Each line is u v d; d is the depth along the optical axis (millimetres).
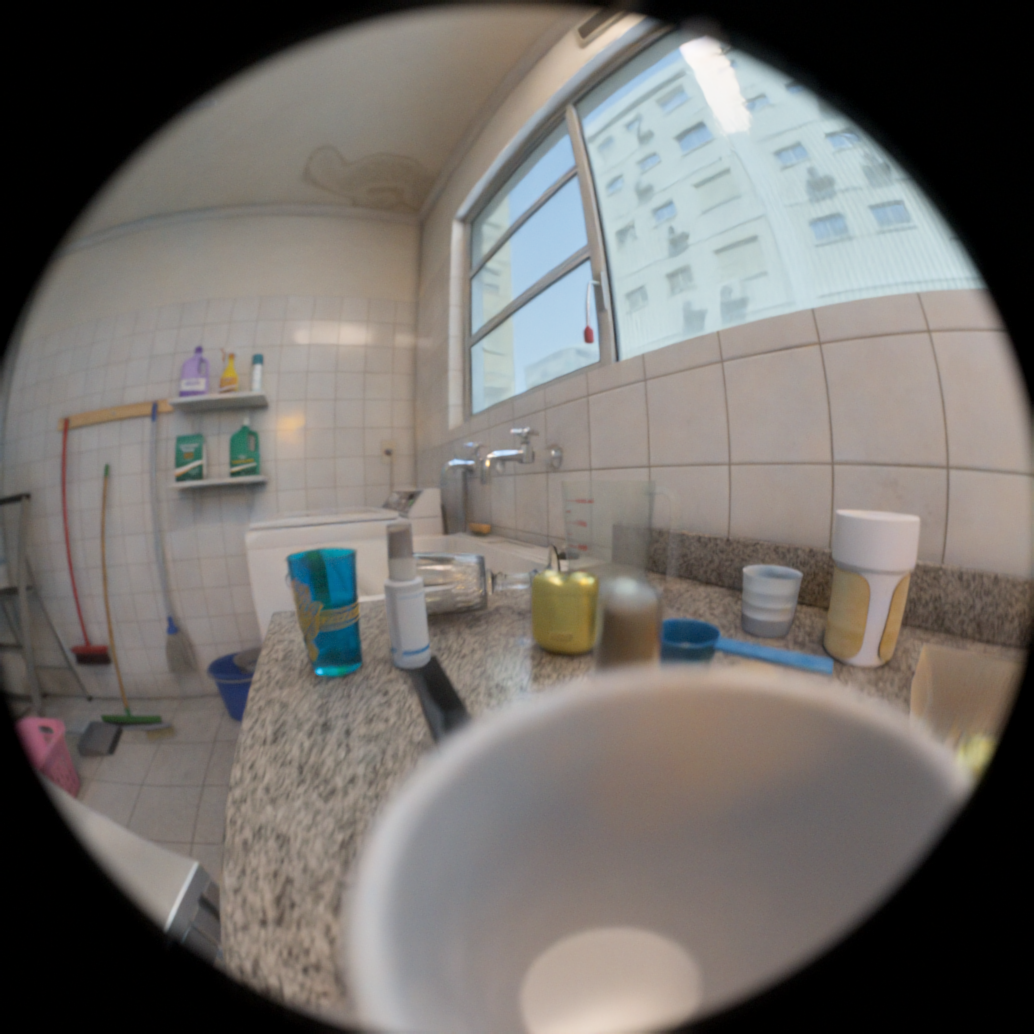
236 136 612
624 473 627
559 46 433
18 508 678
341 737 175
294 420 1541
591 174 626
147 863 66
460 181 1171
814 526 342
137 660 1159
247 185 972
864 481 279
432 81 645
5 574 594
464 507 1207
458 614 395
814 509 341
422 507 1211
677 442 519
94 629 1013
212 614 1398
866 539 183
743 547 416
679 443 516
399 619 256
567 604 276
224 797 776
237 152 716
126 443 1091
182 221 960
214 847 553
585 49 373
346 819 115
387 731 186
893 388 227
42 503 797
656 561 551
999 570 125
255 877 70
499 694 232
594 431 684
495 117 845
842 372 280
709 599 401
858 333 248
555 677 253
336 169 1091
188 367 1124
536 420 855
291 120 664
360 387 1682
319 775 141
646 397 561
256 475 1372
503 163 909
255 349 1386
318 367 1562
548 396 803
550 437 812
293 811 112
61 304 632
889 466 249
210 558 1386
